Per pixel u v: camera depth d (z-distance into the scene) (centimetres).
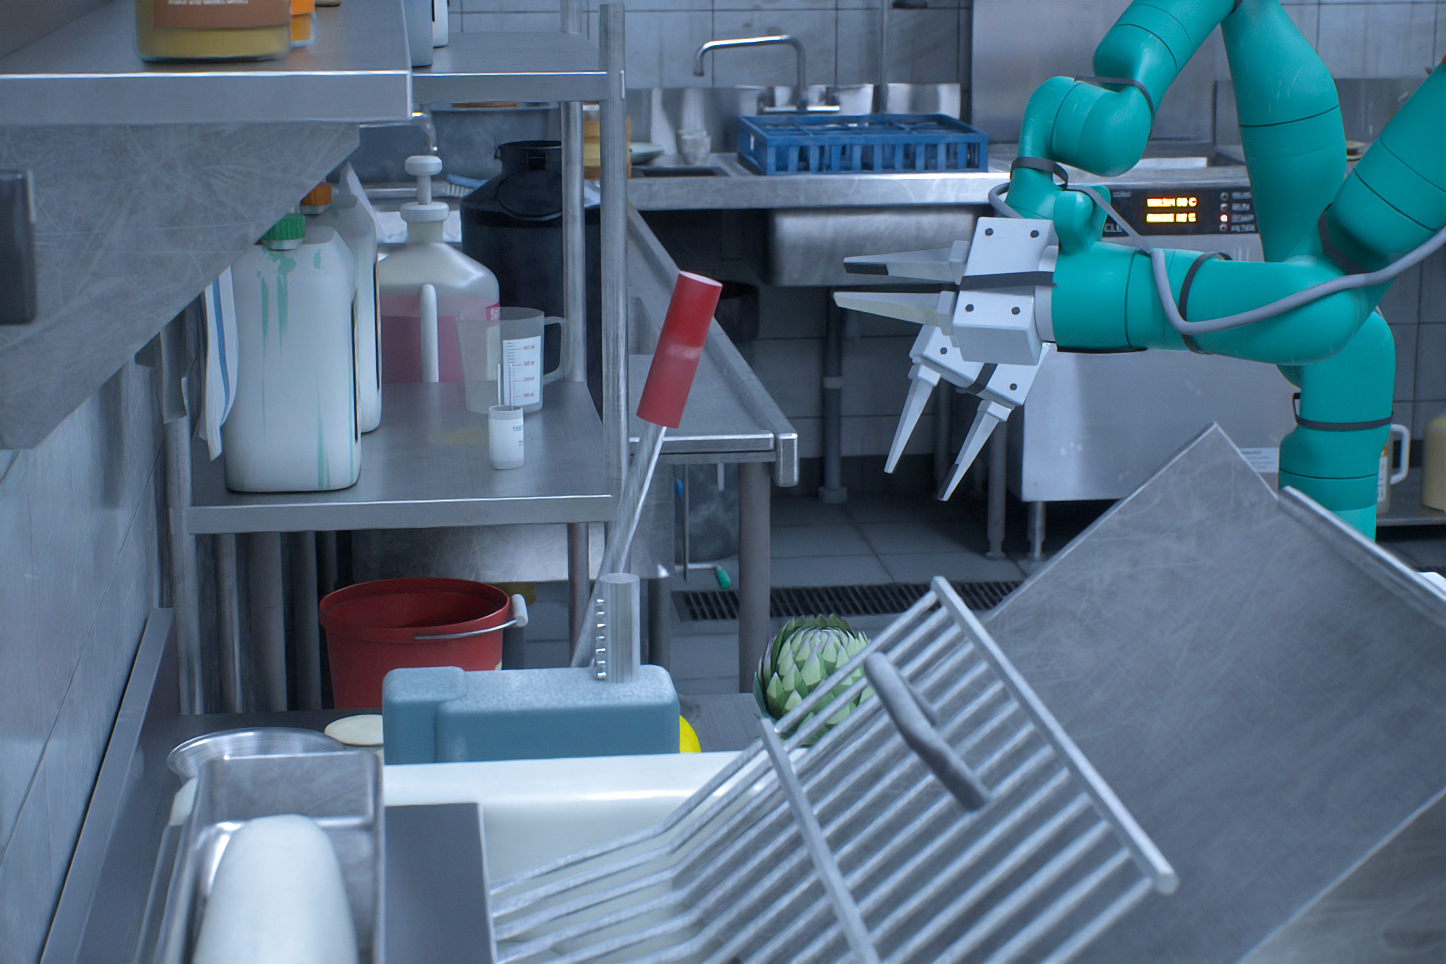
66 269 150.7
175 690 236.3
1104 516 132.6
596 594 168.5
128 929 192.8
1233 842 110.7
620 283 251.2
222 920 111.8
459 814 130.6
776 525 641.1
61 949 164.0
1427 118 173.9
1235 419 601.3
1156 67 225.5
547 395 303.0
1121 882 114.7
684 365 169.4
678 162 628.9
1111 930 112.1
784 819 133.8
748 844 122.7
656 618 451.2
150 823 210.5
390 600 305.7
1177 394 598.4
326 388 254.5
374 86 142.8
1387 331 246.8
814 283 595.0
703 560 607.3
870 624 557.7
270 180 151.0
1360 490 249.2
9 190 108.6
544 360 340.6
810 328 662.0
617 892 125.5
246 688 382.1
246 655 384.3
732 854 122.6
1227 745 117.6
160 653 225.4
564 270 308.8
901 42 649.3
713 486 604.0
